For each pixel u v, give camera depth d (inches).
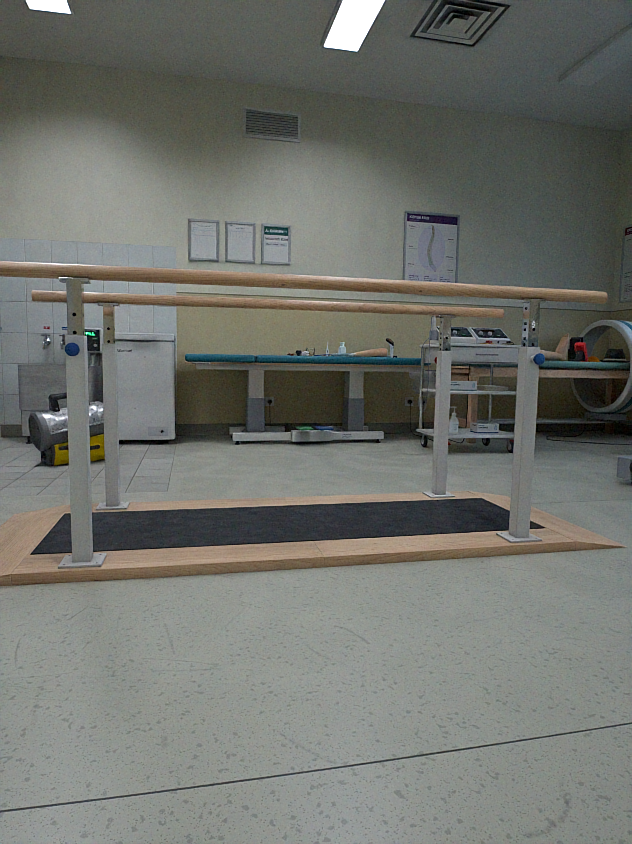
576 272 217.62
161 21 150.92
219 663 46.09
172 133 181.09
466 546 73.19
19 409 180.17
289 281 65.90
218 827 29.52
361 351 187.62
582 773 33.84
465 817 30.42
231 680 43.62
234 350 192.90
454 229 204.83
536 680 44.17
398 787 32.62
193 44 162.02
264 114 186.33
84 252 179.24
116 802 31.06
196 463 138.78
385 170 197.28
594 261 218.79
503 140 205.40
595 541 78.11
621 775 33.66
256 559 67.10
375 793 32.13
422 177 200.40
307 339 197.89
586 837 29.08
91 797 31.37
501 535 77.20
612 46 155.47
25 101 170.99
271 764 34.39
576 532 82.54
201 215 185.80
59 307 179.44
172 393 168.54
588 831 29.47
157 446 166.00
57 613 54.63
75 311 61.30
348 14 144.23
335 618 54.77
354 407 185.01
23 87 170.44
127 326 184.50
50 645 48.38
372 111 194.05
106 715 38.88
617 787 32.67
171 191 182.98
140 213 181.70
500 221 208.58
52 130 173.51
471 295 71.35
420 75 177.68
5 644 48.34
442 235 204.10
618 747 36.22
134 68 175.73
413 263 202.91
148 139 179.75
